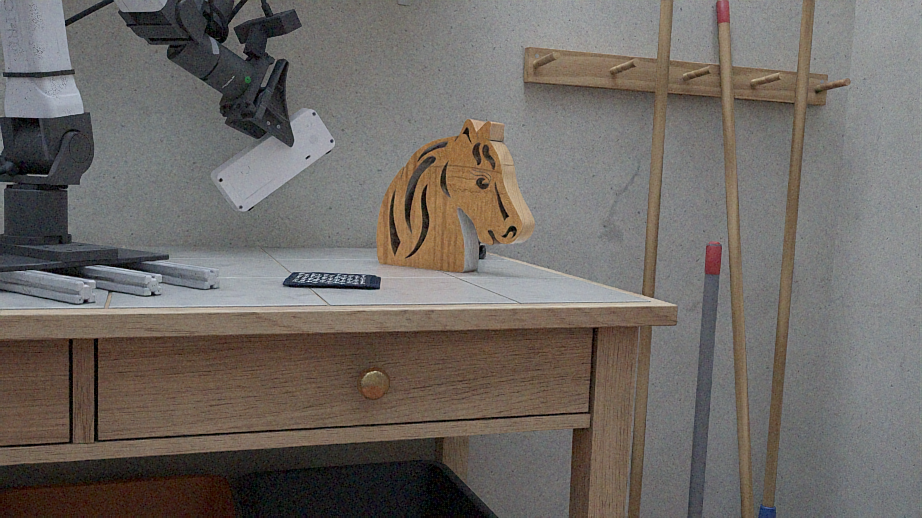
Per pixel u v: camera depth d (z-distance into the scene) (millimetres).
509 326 895
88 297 798
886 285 1677
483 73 1513
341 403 883
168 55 1186
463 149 1143
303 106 1418
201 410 838
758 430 1792
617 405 984
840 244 1789
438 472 1410
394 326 855
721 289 1724
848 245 1769
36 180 930
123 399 814
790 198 1668
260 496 1342
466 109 1510
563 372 963
